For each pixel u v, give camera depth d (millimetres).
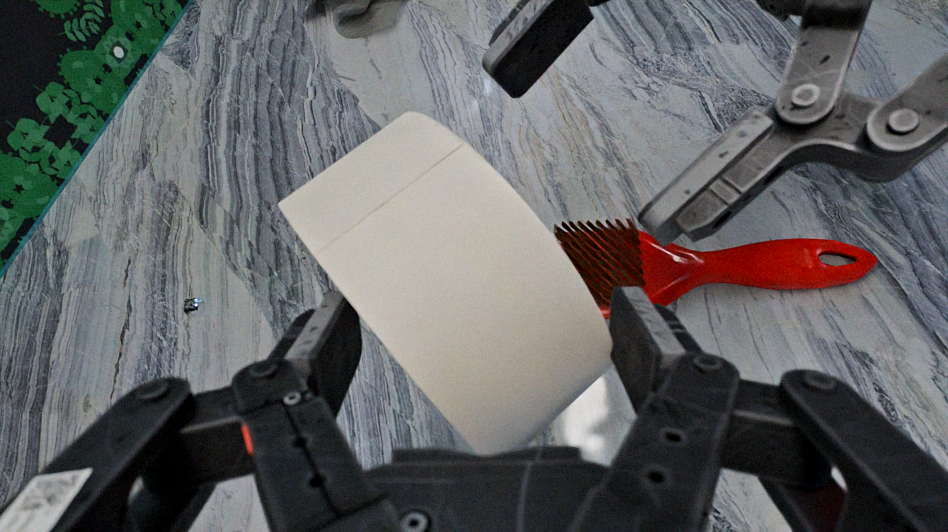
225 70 536
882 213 366
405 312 118
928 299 337
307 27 546
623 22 481
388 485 75
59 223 479
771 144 123
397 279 119
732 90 430
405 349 117
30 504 72
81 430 387
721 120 419
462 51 497
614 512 60
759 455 98
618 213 397
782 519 297
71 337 424
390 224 124
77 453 81
